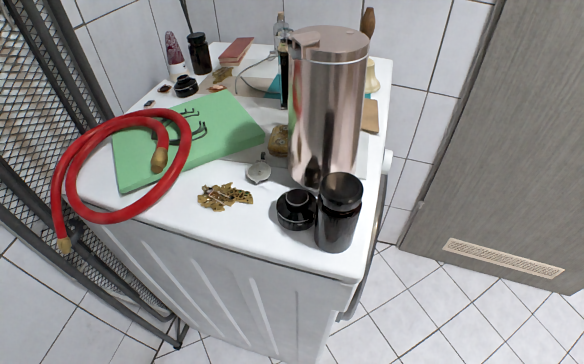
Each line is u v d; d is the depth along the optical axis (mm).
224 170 422
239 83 591
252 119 468
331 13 660
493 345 957
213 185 403
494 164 780
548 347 924
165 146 400
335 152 325
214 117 476
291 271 348
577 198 728
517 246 968
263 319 567
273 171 418
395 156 932
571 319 985
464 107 702
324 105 281
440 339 995
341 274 316
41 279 501
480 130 726
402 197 1056
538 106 610
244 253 348
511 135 695
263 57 688
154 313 817
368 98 542
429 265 1211
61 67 413
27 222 441
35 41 386
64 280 559
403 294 1130
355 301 601
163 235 395
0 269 415
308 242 340
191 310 774
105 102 521
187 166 410
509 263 1045
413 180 980
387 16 624
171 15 702
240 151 444
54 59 399
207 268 451
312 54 246
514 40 536
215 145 426
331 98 275
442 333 1011
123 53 592
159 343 994
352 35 268
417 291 1135
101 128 453
